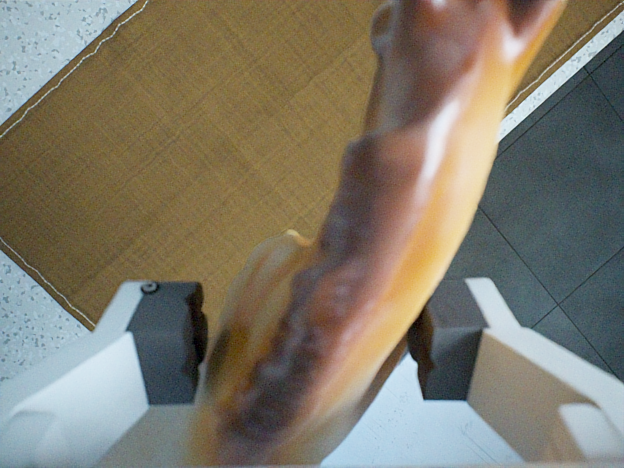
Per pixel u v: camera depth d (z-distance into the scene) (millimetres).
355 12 310
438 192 52
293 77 312
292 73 311
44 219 310
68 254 315
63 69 298
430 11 51
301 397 67
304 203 325
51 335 323
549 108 1269
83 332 325
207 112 310
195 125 311
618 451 56
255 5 304
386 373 98
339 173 325
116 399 78
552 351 73
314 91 314
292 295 62
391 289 57
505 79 53
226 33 305
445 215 54
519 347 73
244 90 311
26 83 298
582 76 1265
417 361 90
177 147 312
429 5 51
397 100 53
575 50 329
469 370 83
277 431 74
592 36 329
